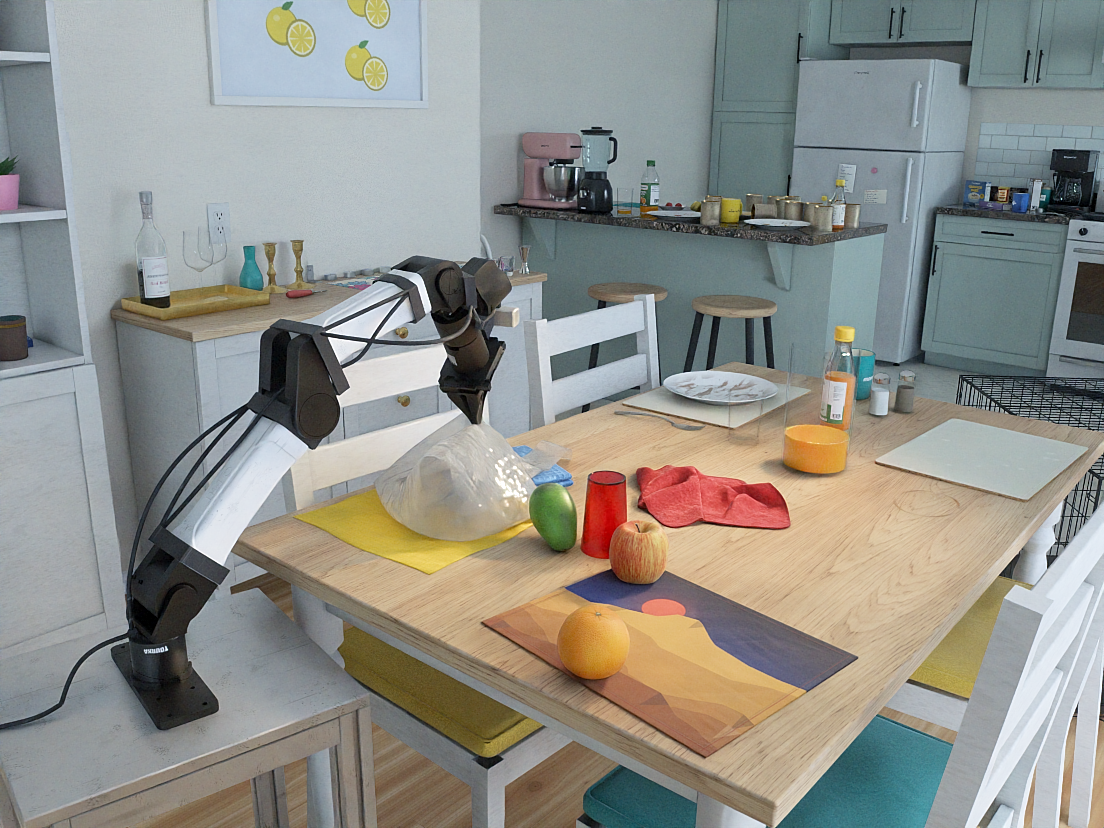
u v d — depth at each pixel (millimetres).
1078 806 1835
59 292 2219
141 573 1102
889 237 5276
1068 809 1901
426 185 3298
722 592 1196
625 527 1211
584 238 4608
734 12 5754
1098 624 1361
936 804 903
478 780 1368
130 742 1016
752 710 949
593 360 3995
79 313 2175
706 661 1036
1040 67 4986
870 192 5288
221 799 1904
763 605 1164
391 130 3134
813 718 941
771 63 5674
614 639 968
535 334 1939
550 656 1042
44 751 995
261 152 2785
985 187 5332
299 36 2788
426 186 3299
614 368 2174
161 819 1842
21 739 1013
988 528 1396
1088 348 4824
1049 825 1468
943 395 4915
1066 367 4921
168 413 2450
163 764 983
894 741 1337
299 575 1236
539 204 4557
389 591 1184
